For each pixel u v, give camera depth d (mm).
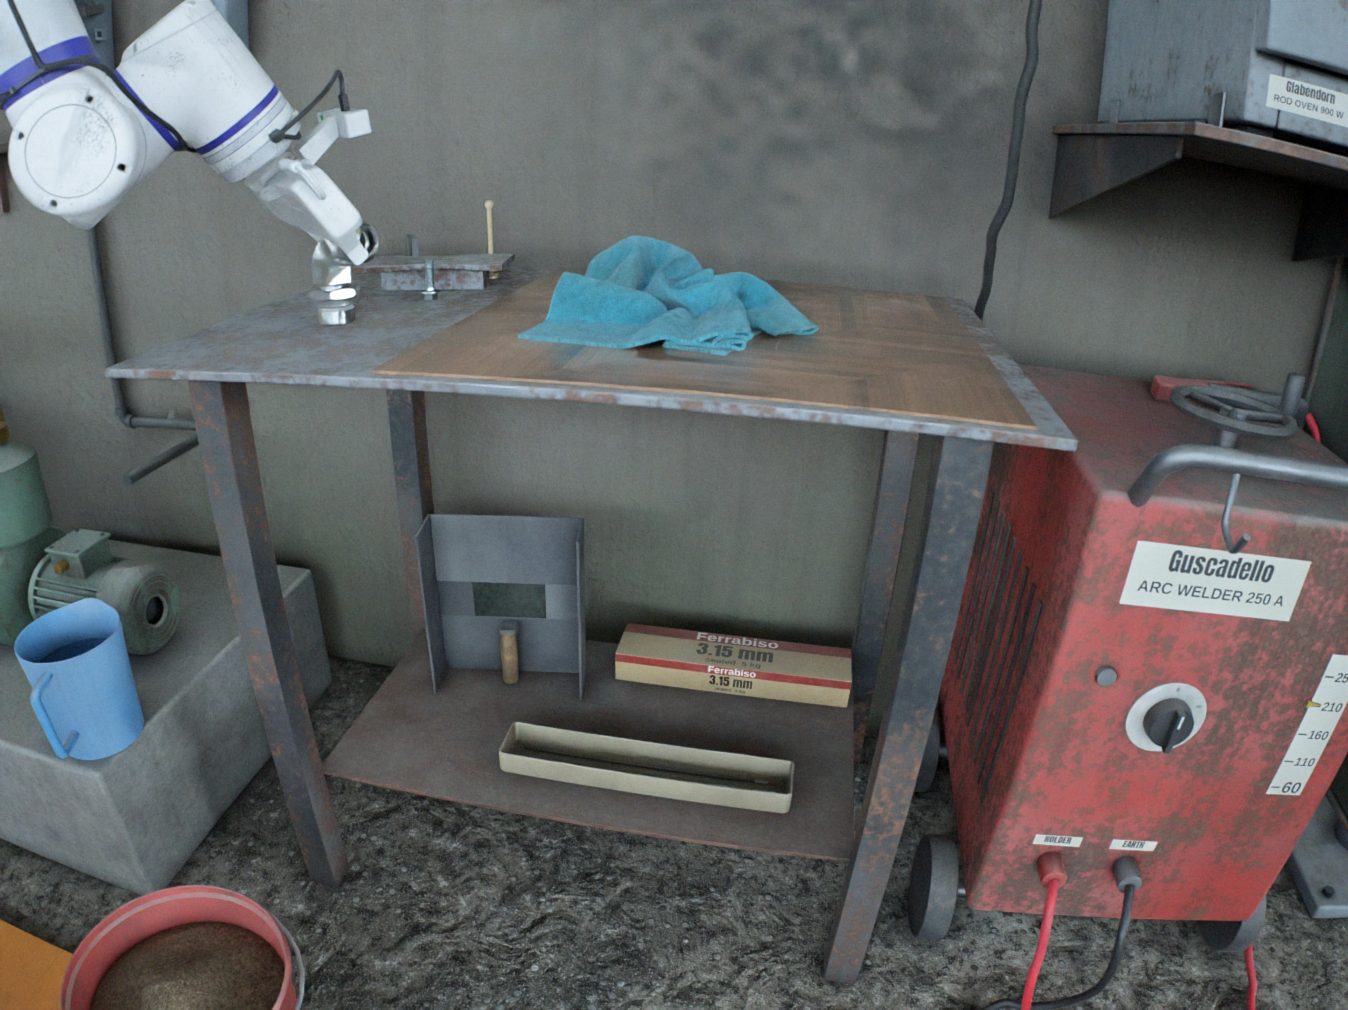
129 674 1030
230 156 705
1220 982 988
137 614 1155
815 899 1181
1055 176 1049
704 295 849
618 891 1191
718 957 1088
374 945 1076
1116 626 788
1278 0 523
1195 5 672
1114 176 818
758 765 1120
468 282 1070
